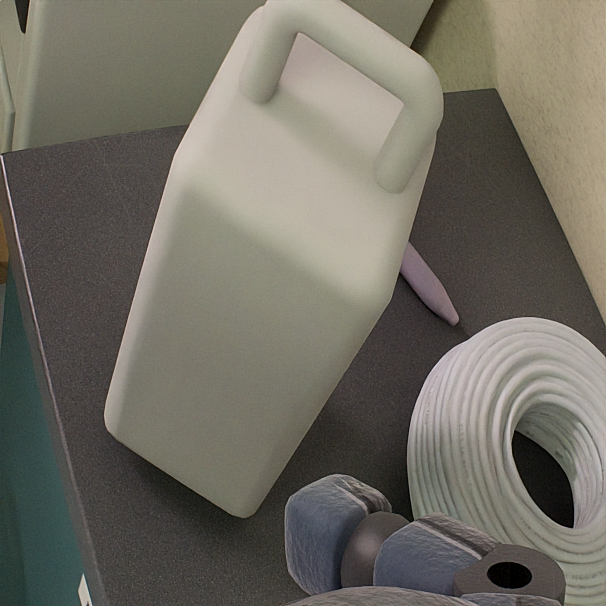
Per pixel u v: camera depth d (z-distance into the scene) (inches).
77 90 24.68
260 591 18.82
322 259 13.08
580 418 21.83
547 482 23.18
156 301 14.74
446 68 31.61
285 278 13.38
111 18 23.27
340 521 5.64
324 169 13.65
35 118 24.65
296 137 13.70
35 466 24.25
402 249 13.81
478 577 4.96
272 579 19.05
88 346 19.67
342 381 22.03
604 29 25.28
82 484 18.23
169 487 19.03
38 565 26.63
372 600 2.85
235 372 15.24
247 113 13.52
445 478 19.55
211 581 18.48
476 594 4.74
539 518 20.09
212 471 17.56
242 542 19.16
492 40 29.41
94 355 19.64
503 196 27.25
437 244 25.28
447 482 19.39
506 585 5.20
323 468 20.77
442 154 26.96
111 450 18.84
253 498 17.81
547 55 27.38
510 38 28.67
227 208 12.94
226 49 26.46
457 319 23.81
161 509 18.73
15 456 27.19
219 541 18.95
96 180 21.66
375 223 13.58
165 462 17.97
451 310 23.77
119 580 17.66
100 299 20.31
